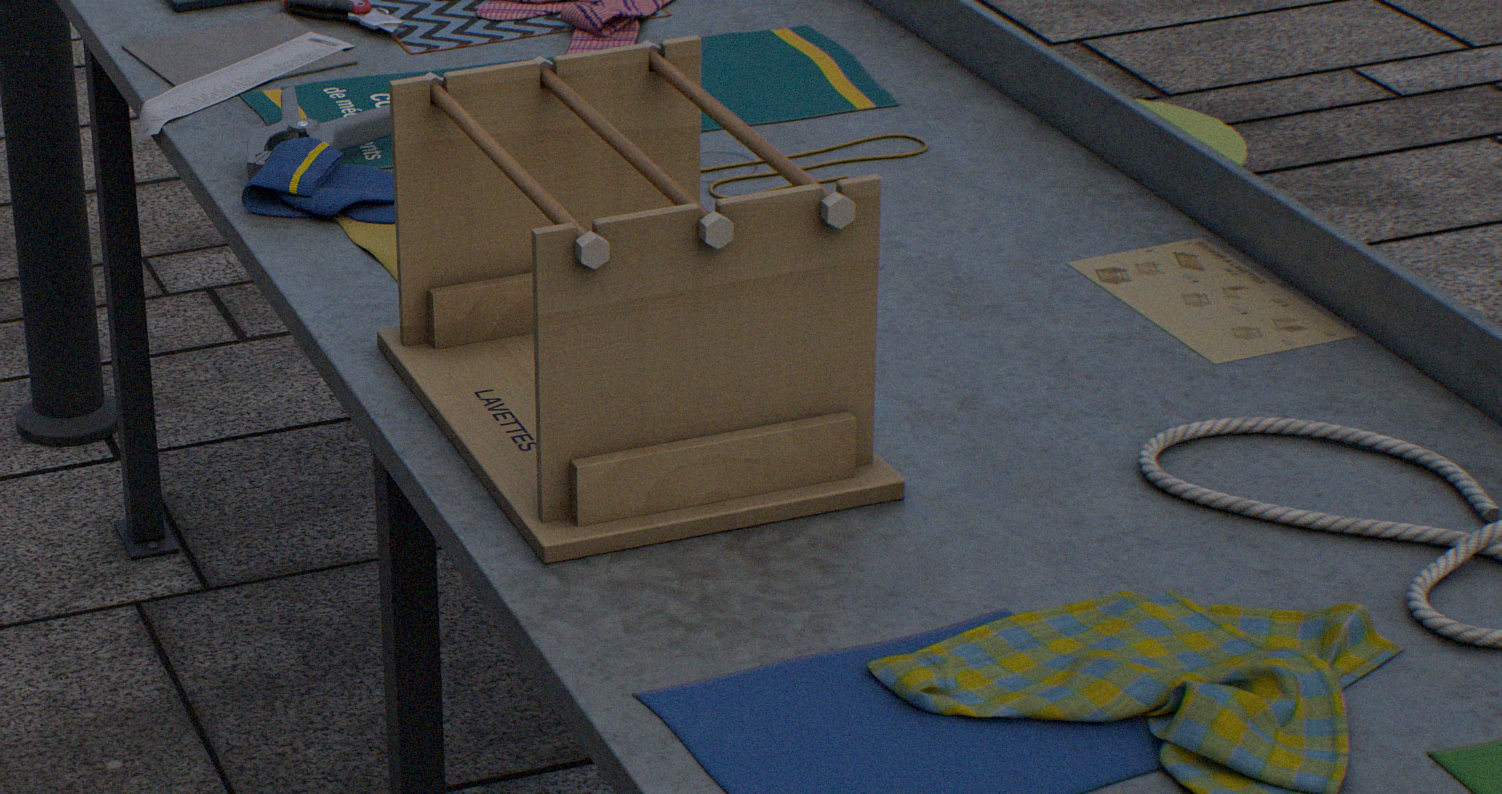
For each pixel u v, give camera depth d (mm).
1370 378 2221
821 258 2042
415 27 3062
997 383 2255
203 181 2727
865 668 1906
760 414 2082
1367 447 2126
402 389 2314
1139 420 2186
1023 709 1833
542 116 2293
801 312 2056
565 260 1995
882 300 2400
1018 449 2159
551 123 2297
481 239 2324
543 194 2063
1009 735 1827
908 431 2195
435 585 2563
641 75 2299
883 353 2314
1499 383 2139
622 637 1962
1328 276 2326
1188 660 1882
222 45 3046
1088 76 2643
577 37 2990
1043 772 1788
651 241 2005
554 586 2028
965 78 2830
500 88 2275
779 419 2087
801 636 1948
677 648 1946
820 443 2087
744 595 2000
